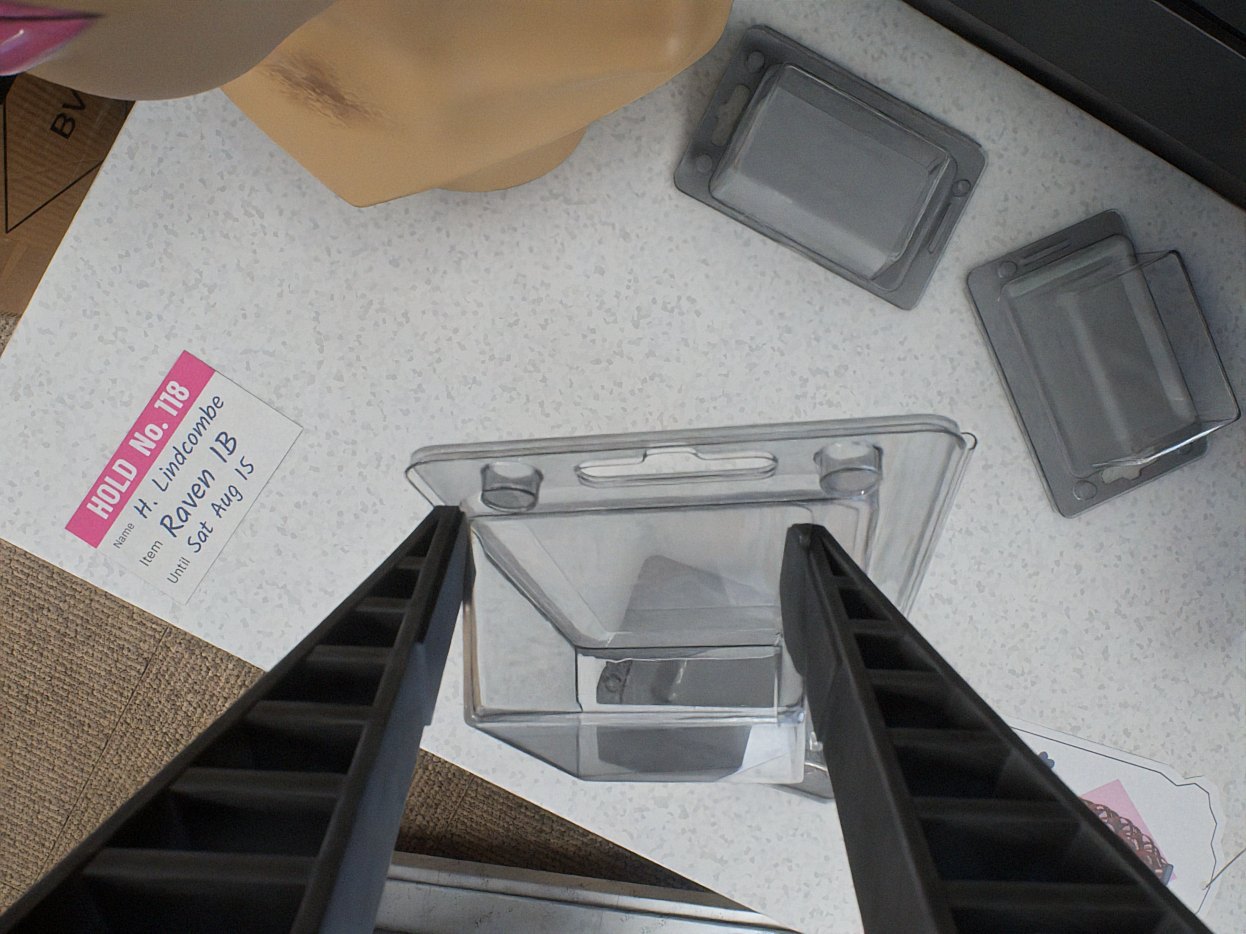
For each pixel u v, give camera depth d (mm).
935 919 82
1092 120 414
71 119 781
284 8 129
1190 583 427
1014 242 414
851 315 409
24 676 1210
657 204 401
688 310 404
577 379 402
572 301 400
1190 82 361
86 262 384
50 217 822
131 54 124
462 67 273
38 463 386
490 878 1129
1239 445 426
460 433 399
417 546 133
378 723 100
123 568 391
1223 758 432
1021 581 421
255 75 308
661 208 401
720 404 407
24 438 385
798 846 418
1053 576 422
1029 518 420
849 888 421
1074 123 413
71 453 387
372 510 397
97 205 383
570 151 391
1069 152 414
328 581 397
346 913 86
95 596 1212
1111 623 425
